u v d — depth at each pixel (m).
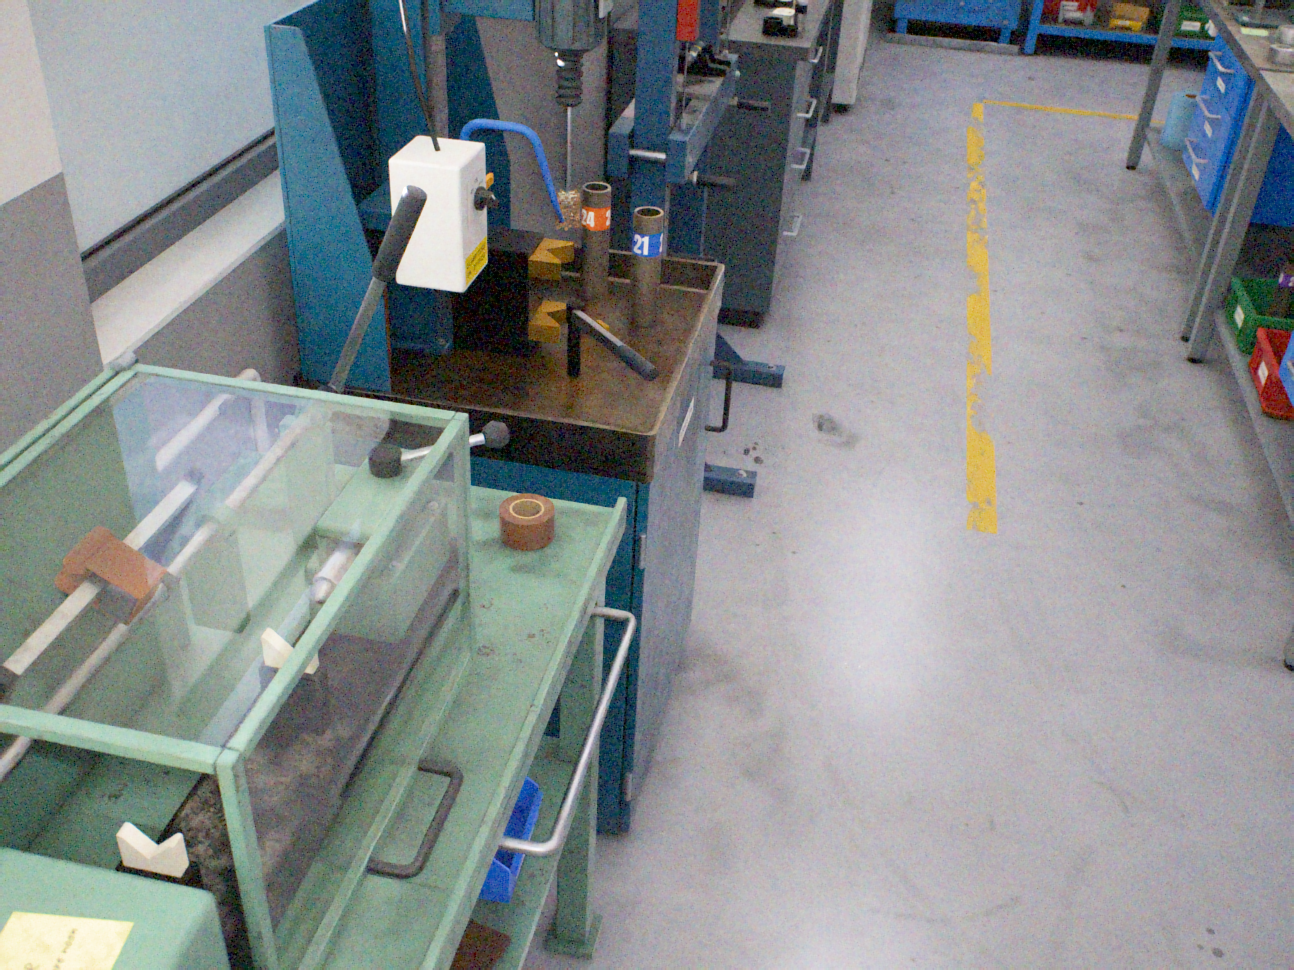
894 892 2.206
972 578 2.981
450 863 1.178
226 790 0.798
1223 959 2.124
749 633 2.773
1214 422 3.669
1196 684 2.704
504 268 2.005
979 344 4.018
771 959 2.080
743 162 3.756
